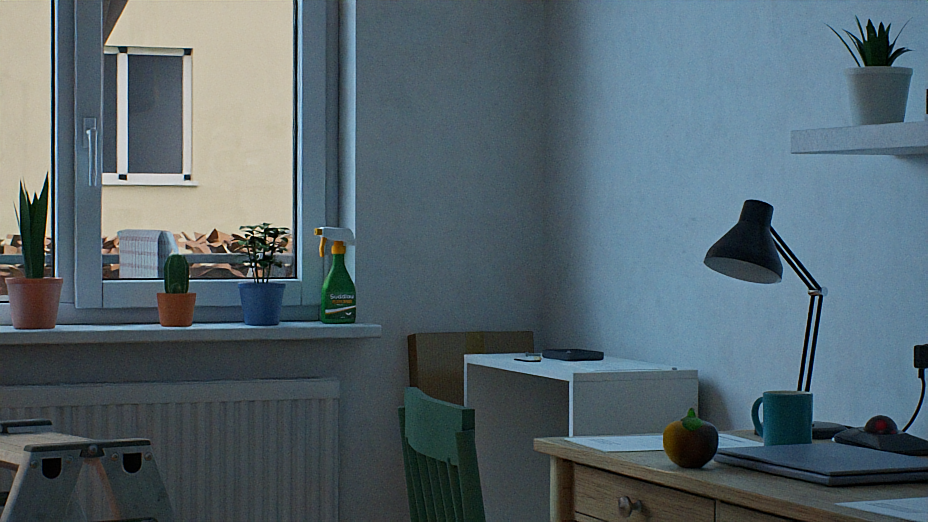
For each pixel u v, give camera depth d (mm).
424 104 5049
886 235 3749
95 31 4860
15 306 4668
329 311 4944
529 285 5156
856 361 3843
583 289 4948
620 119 4759
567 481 3606
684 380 4339
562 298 5060
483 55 5102
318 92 5056
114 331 4674
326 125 5088
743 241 3583
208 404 4770
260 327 4797
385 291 5022
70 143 4866
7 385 4639
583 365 4430
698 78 4409
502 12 5118
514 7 5129
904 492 2945
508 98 5127
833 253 3915
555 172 5096
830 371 3927
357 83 4988
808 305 3999
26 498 3267
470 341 5035
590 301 4912
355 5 4983
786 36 4072
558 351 4719
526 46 5142
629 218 4718
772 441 3420
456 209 5084
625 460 3325
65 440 3538
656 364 4497
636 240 4685
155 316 4945
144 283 4912
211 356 4872
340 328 4863
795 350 4045
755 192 4187
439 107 5063
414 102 5040
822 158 3950
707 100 4373
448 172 5075
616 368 4344
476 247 5104
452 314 5085
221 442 4782
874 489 2976
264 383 4810
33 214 4684
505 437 4828
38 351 4728
